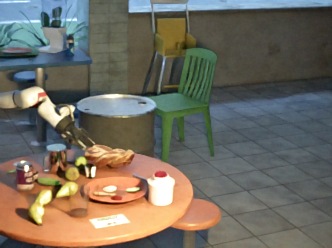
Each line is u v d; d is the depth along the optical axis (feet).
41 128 16.834
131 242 11.974
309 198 14.132
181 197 8.167
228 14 22.646
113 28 20.625
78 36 21.435
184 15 21.923
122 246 11.816
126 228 7.303
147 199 8.078
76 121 18.970
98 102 12.639
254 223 12.880
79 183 8.498
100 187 8.335
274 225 12.819
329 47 25.013
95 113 11.705
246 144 17.456
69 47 16.150
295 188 14.646
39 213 7.355
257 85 23.822
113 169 9.009
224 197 14.057
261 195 14.216
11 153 16.258
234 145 17.349
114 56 20.928
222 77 23.318
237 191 14.391
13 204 7.816
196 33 22.327
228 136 18.062
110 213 7.662
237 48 23.224
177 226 9.646
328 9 24.449
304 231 12.602
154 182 7.871
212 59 16.009
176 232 12.412
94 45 20.522
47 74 18.434
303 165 16.060
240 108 20.811
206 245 11.947
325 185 14.864
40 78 16.416
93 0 20.064
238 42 23.166
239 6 23.061
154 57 21.912
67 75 20.496
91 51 20.539
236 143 17.511
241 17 22.909
